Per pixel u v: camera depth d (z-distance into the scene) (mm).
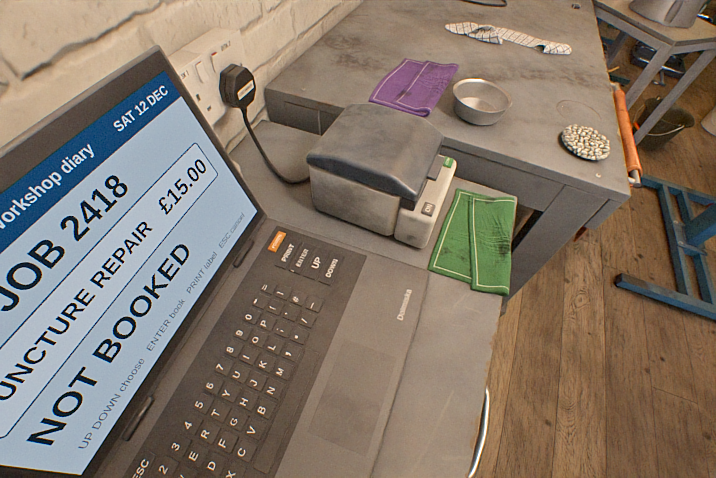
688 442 1066
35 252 207
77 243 230
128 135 255
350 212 430
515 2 879
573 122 540
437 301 392
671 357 1247
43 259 211
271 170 509
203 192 332
